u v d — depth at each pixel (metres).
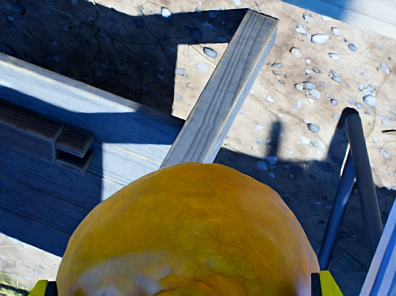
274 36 1.631
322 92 1.700
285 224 0.273
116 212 0.273
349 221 1.909
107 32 1.798
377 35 1.569
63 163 1.640
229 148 1.892
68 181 1.746
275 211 0.275
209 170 0.281
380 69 1.616
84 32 1.820
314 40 1.621
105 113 1.577
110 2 1.742
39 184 1.787
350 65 1.634
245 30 1.600
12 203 1.865
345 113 1.714
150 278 0.255
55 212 1.831
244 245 0.260
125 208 0.272
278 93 1.741
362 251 1.958
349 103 1.694
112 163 1.662
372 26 0.382
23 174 1.784
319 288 0.259
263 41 1.589
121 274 0.259
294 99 1.737
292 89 1.722
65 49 1.873
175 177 0.278
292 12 1.602
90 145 1.624
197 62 1.765
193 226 0.260
